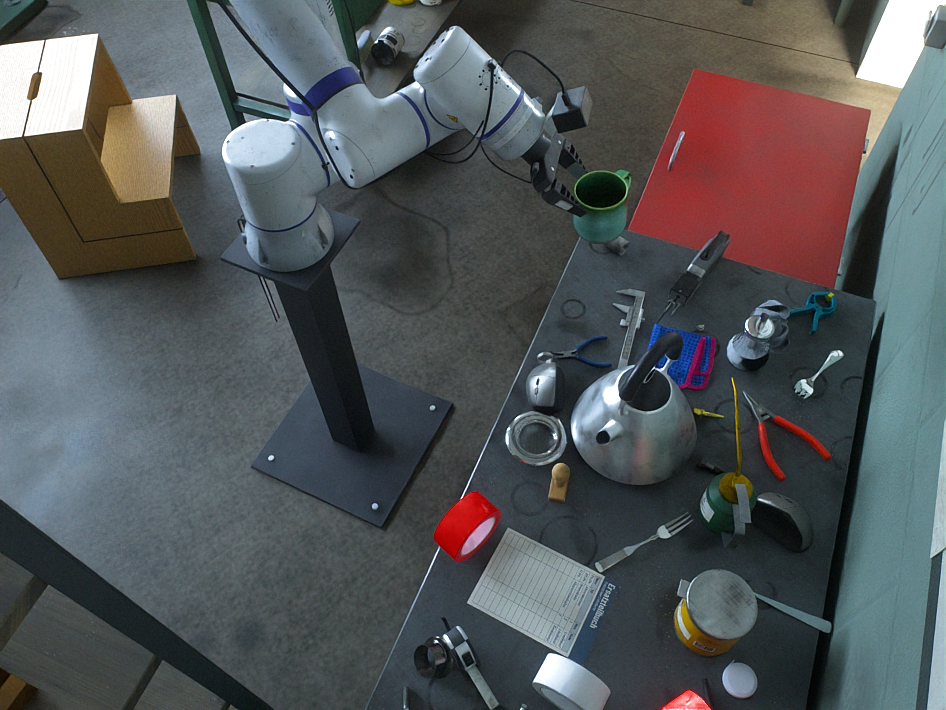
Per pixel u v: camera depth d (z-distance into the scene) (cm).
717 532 137.2
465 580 133.8
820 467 144.0
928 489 107.7
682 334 159.3
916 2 323.4
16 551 75.8
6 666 108.1
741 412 150.6
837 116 209.5
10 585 79.9
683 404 137.0
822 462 144.6
